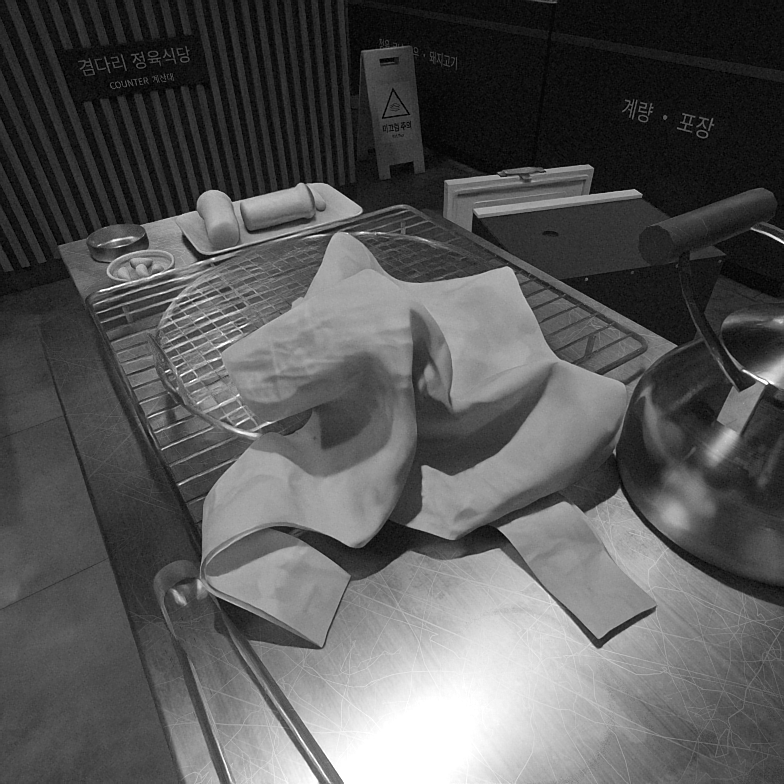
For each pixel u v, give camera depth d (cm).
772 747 24.8
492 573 31.5
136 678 111.4
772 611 29.5
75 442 40.2
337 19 238.9
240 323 47.2
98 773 99.2
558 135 257.0
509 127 280.0
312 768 24.6
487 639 28.7
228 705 26.6
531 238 127.5
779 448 27.2
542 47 246.5
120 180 227.1
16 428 167.0
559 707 26.2
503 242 126.3
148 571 32.1
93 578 128.5
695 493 29.5
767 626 28.9
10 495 147.6
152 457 38.9
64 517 141.8
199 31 213.0
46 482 150.7
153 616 30.1
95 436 40.6
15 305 220.2
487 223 134.0
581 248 123.2
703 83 197.1
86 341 49.7
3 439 163.6
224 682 27.4
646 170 227.4
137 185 231.6
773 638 28.4
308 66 241.8
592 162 247.3
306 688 27.1
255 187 259.6
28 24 187.0
